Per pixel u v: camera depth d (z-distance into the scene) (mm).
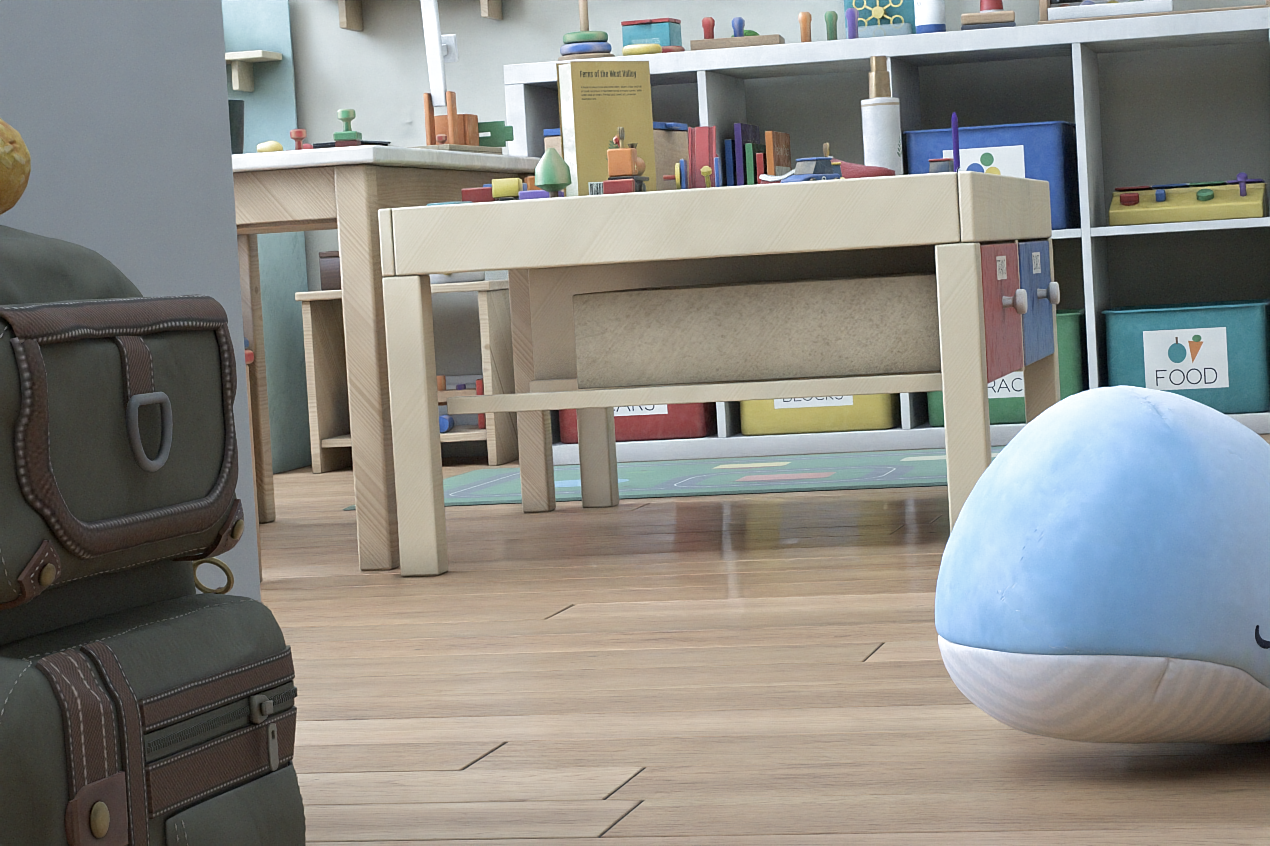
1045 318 4499
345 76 6360
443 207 3838
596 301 3872
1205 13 5553
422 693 2795
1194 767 2173
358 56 6351
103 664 1284
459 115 4695
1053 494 2123
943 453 5484
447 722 2608
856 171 4272
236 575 1747
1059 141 5656
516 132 5857
